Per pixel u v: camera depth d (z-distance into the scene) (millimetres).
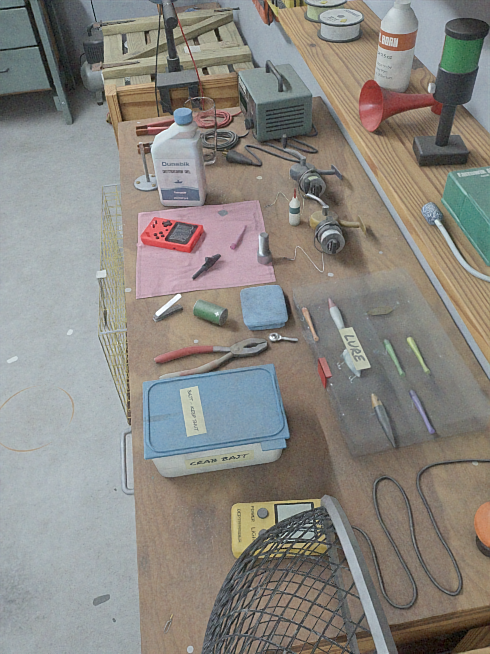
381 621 269
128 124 1606
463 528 777
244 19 2792
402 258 1161
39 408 2058
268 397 842
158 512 814
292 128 1478
